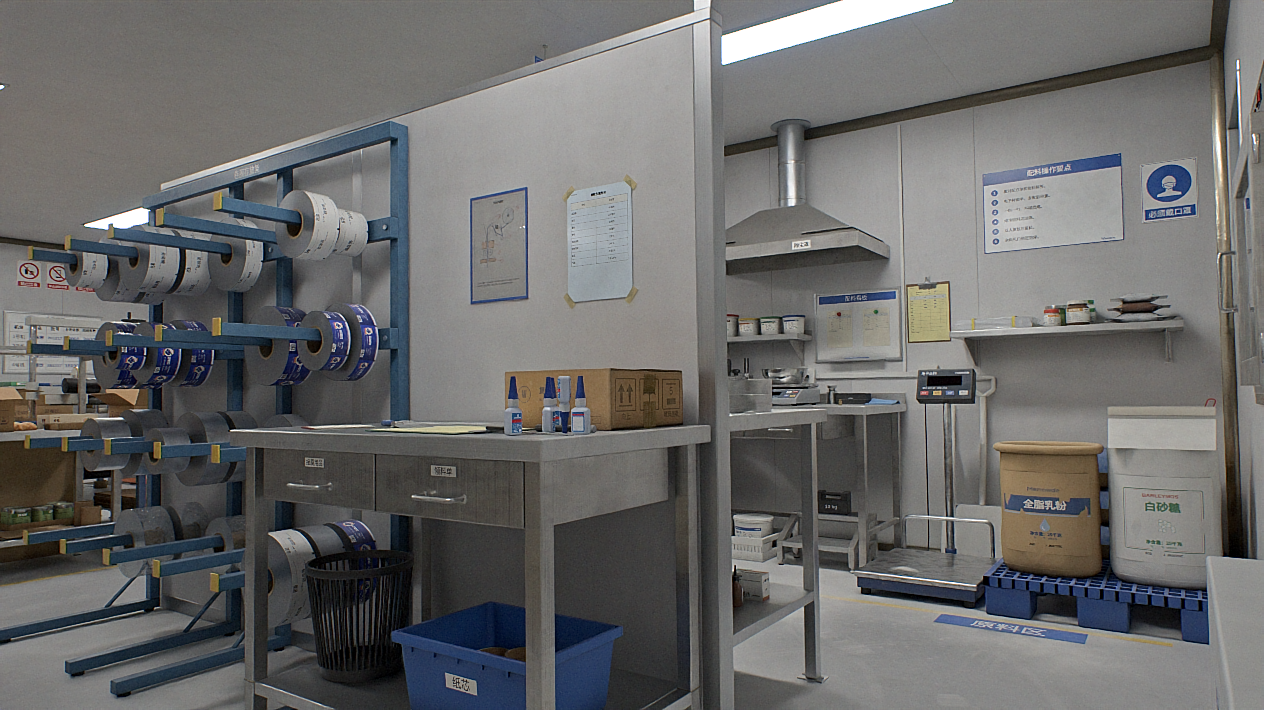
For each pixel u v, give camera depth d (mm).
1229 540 3514
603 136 2078
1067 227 3900
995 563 3538
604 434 1522
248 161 3039
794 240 4156
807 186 4675
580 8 3151
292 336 2299
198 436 2654
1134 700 2230
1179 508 2847
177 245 2661
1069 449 3026
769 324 4609
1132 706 2188
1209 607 428
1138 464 2925
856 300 4481
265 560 1933
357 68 3703
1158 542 2878
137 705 2278
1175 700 2226
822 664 2552
